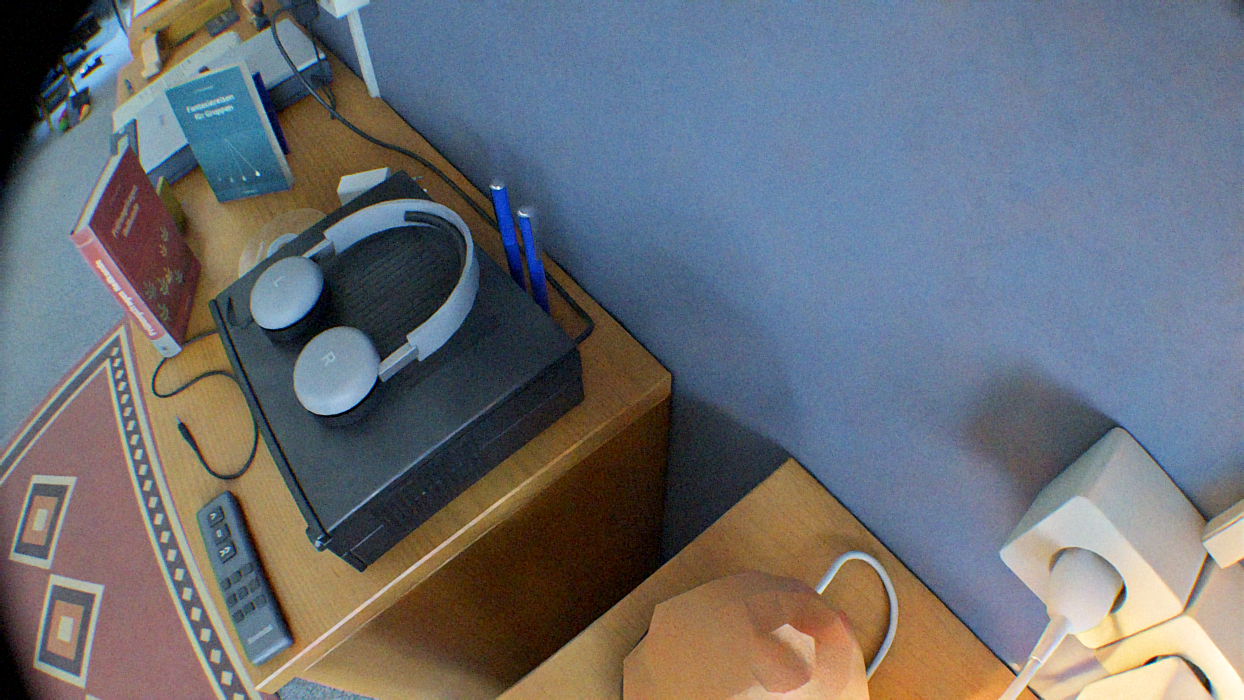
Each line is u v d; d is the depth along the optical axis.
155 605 1.057
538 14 0.355
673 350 0.508
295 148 0.679
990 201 0.212
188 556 1.128
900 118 0.220
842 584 0.407
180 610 1.063
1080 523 0.205
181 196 0.643
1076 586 0.210
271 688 0.391
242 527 0.427
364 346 0.389
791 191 0.296
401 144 0.674
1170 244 0.157
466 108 0.538
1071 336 0.215
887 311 0.295
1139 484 0.200
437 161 0.656
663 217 0.401
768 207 0.317
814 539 0.423
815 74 0.238
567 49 0.359
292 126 0.705
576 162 0.443
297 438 0.390
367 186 0.572
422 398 0.411
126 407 1.301
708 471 0.606
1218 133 0.121
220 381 0.505
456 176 0.643
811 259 0.317
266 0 0.986
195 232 0.606
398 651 0.520
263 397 0.405
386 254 0.473
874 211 0.263
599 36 0.327
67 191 1.837
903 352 0.303
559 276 0.575
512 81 0.439
